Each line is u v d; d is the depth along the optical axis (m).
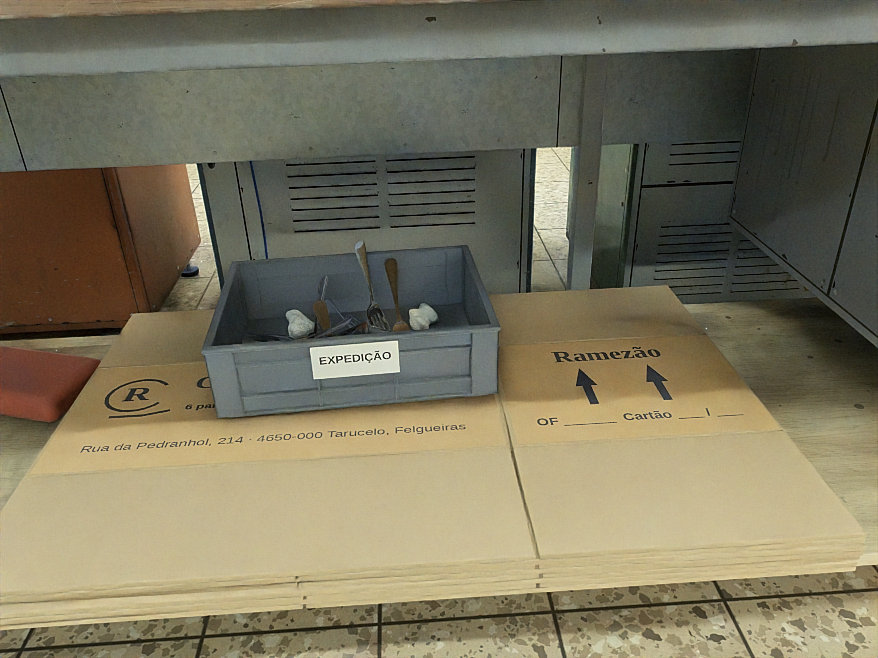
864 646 0.972
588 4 0.489
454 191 1.479
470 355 1.001
